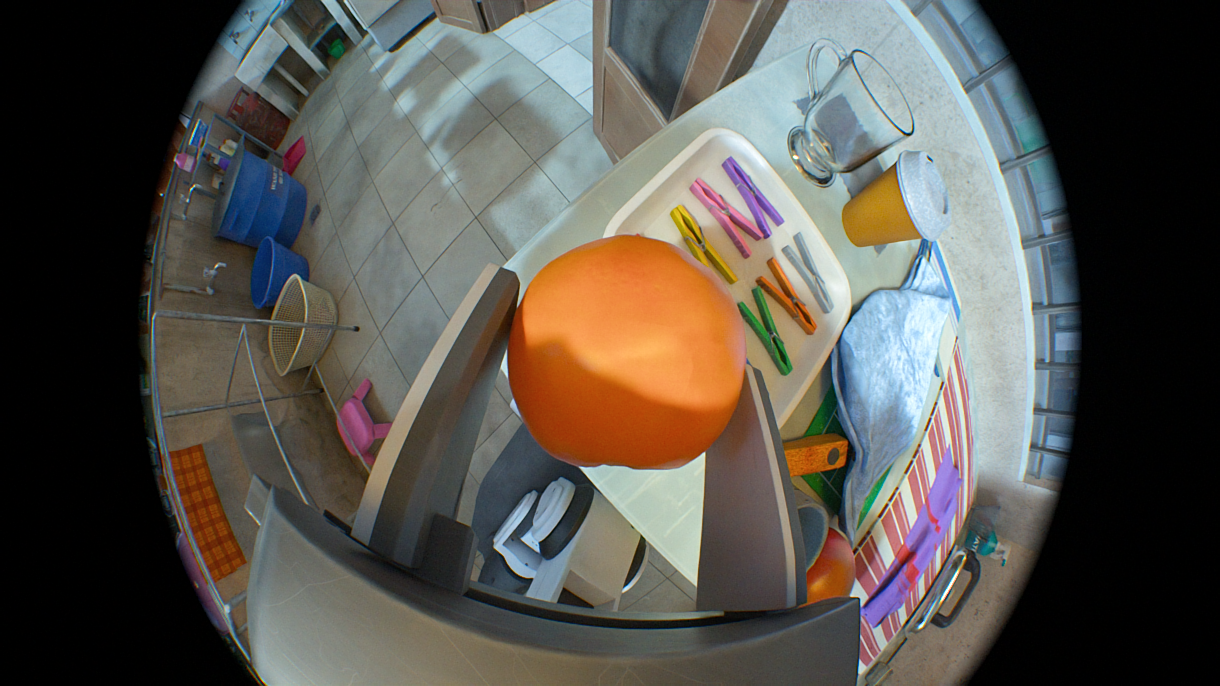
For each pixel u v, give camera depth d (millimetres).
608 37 545
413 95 1016
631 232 227
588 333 52
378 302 995
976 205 158
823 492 235
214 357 374
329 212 985
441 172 1017
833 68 255
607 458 58
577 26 1058
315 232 978
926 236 141
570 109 1045
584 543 381
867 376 195
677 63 426
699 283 58
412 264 1006
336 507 735
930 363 217
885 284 248
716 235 234
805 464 206
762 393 74
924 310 210
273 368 725
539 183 1034
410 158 1011
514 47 1042
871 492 238
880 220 186
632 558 402
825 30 226
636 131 735
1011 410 158
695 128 240
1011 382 157
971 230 186
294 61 708
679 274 57
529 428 64
